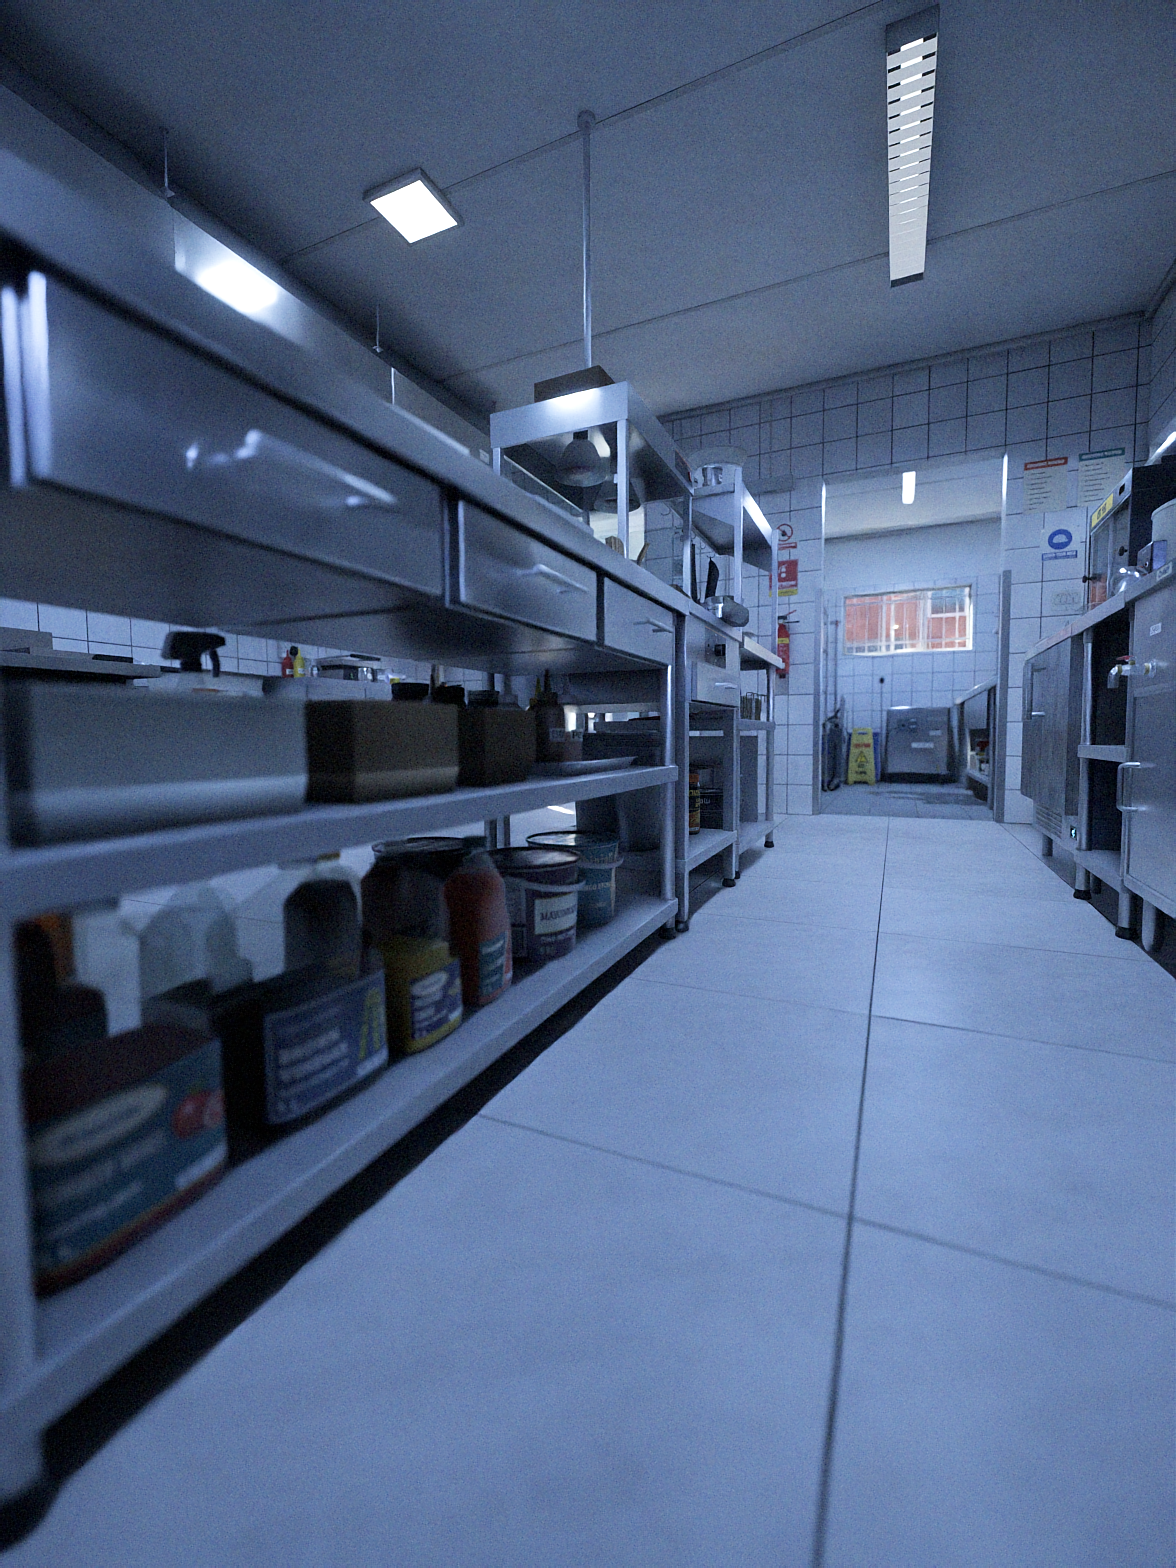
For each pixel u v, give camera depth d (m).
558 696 1.513
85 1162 0.538
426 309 3.557
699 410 4.631
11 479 0.455
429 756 0.915
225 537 0.609
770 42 2.199
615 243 3.091
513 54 2.231
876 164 2.672
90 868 0.484
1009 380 3.908
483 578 0.927
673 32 2.165
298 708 0.712
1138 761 1.647
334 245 3.090
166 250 2.457
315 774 0.829
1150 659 1.568
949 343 3.902
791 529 4.460
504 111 2.434
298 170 2.681
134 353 0.501
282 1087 0.726
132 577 0.715
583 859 1.509
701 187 2.778
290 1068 0.730
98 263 0.461
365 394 0.692
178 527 0.555
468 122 2.477
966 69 2.293
